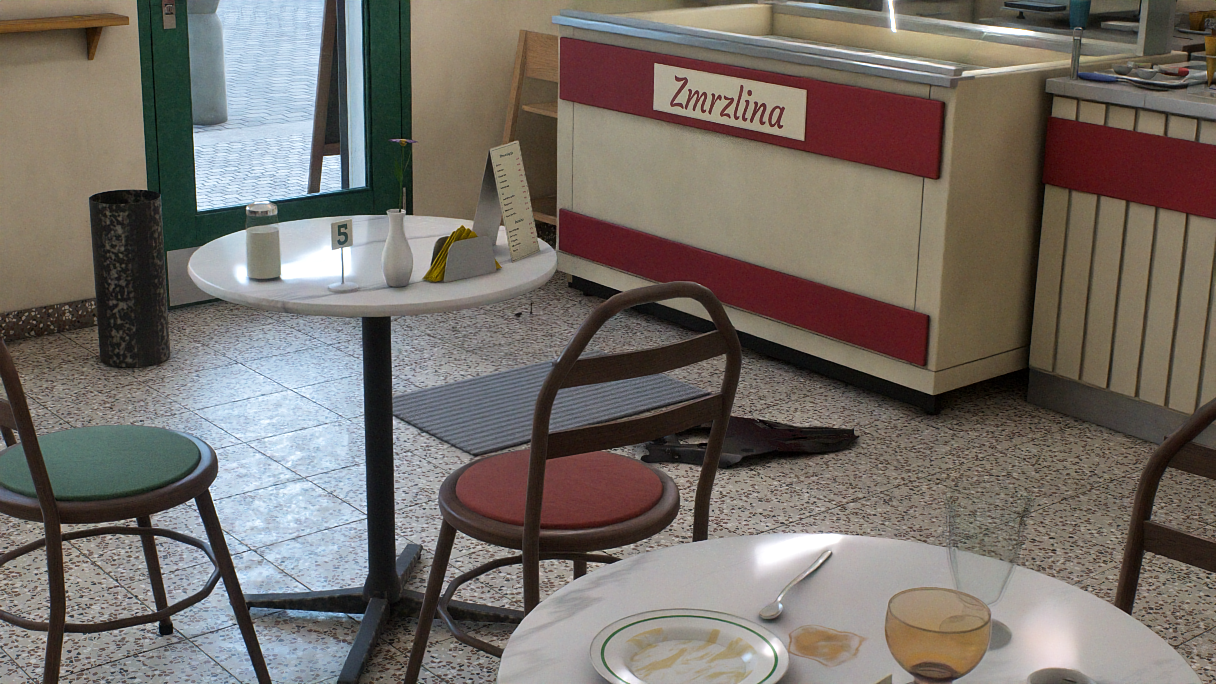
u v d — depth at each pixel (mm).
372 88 5666
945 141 4271
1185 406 4269
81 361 4880
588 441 2527
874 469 4168
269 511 3849
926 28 5368
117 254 4728
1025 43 5084
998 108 4343
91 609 3352
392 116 5743
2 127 4890
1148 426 4384
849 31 5622
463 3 5816
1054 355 4573
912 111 4316
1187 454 2170
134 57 5100
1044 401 4633
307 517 3820
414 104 5786
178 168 5282
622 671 1576
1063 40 5007
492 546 3687
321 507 3877
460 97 5901
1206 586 3543
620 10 6267
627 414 4507
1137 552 2217
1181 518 3897
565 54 5376
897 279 4477
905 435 4406
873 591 1786
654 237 5199
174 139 5250
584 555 3031
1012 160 4432
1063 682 1504
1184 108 4095
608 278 5430
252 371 4820
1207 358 4196
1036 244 4589
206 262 3058
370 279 2963
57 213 5060
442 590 3470
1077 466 4209
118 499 2712
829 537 1921
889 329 4513
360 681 3095
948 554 1880
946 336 4427
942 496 4006
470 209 6043
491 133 6023
